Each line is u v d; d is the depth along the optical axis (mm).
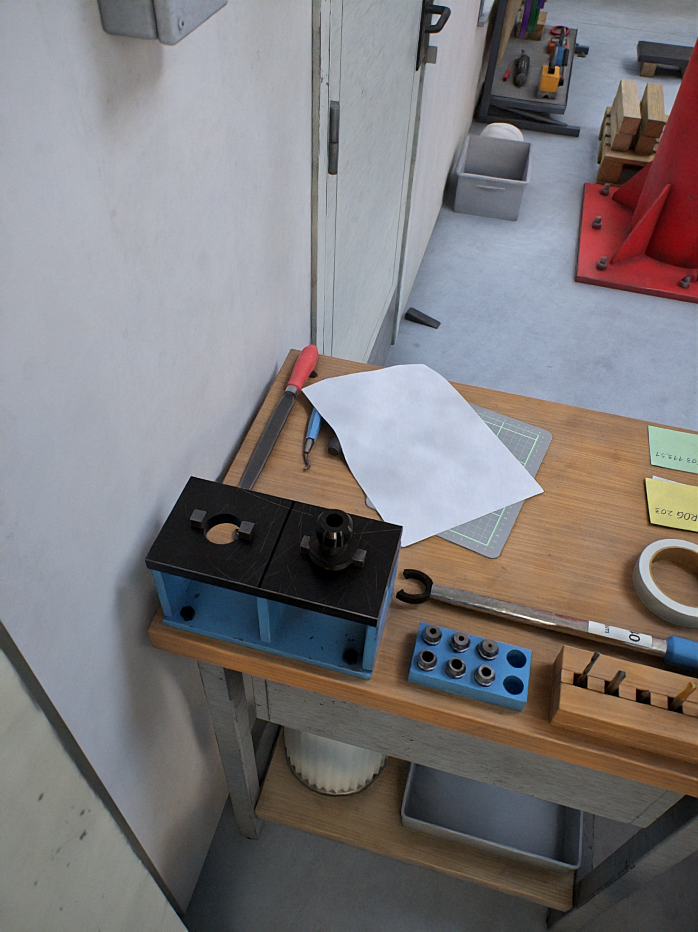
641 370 2436
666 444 983
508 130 3381
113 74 518
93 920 429
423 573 816
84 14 471
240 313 897
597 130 3743
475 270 2809
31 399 507
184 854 1222
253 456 929
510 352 2474
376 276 1855
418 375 1059
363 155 1388
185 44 611
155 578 707
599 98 4036
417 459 943
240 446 1020
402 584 815
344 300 1517
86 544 635
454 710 718
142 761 907
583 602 809
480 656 733
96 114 508
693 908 1363
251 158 818
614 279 2751
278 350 1104
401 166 1859
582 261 2828
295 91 916
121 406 642
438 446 960
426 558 841
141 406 682
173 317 708
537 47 4181
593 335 2557
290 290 1096
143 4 472
